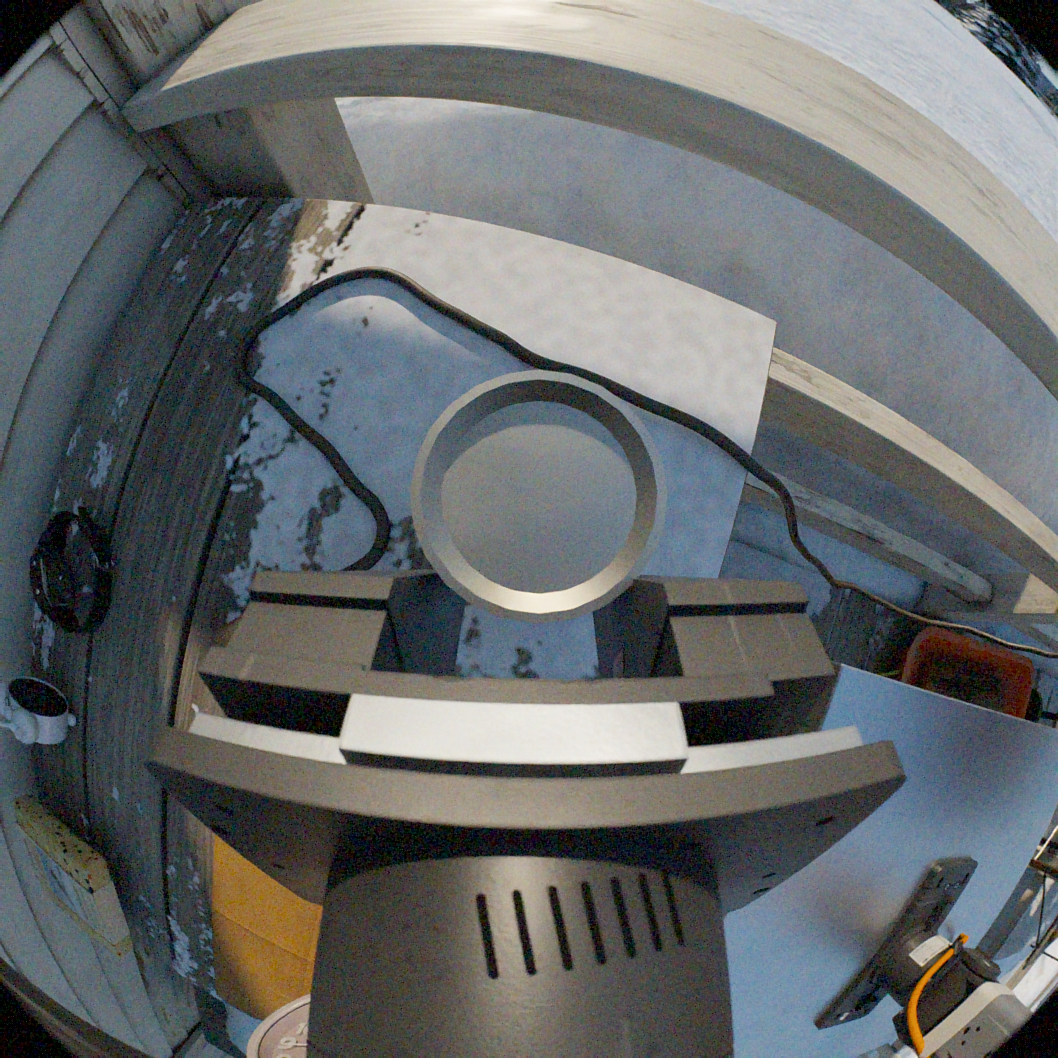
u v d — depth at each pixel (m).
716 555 0.253
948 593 0.877
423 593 0.102
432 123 0.614
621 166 0.603
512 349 0.257
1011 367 0.522
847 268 0.565
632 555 0.105
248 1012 0.211
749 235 0.599
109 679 0.244
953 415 0.630
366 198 0.406
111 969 0.266
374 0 0.140
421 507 0.104
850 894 0.222
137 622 0.248
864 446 0.452
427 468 0.106
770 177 0.159
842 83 0.136
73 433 0.260
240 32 0.142
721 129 0.144
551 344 0.263
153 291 0.270
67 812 0.230
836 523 0.733
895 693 0.236
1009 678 0.965
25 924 0.128
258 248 0.271
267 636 0.070
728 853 0.055
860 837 0.227
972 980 0.091
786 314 0.651
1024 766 0.227
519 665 0.248
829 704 0.236
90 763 0.237
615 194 0.631
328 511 0.255
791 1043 0.203
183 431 0.259
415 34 0.134
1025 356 0.153
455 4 0.137
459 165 0.646
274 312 0.259
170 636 0.247
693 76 0.131
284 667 0.061
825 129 0.129
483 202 0.677
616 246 0.677
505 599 0.104
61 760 0.235
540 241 0.270
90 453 0.258
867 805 0.051
